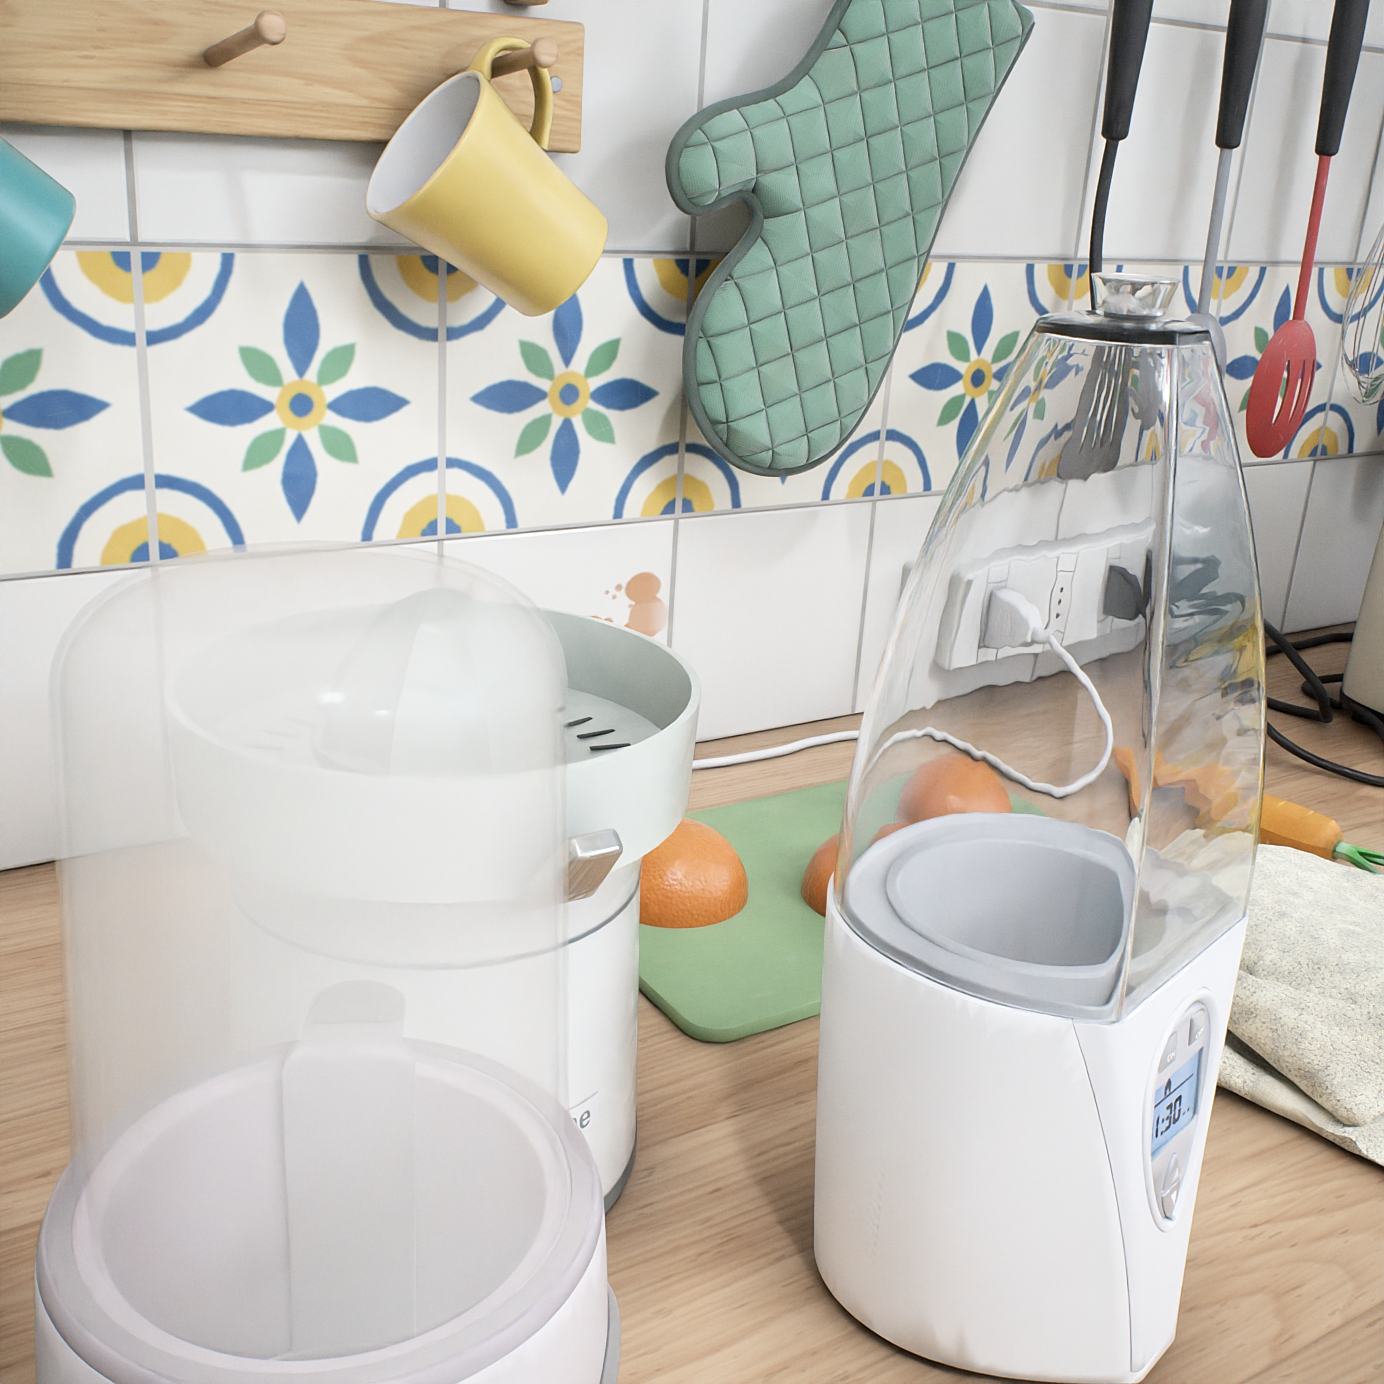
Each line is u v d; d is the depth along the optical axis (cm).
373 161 72.0
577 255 68.8
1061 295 98.2
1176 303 104.2
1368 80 107.8
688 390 78.6
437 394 77.3
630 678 53.8
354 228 72.5
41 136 64.2
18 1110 55.9
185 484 71.9
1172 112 98.6
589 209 69.4
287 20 66.3
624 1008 49.6
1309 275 101.4
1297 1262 51.9
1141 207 99.8
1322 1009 58.0
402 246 74.0
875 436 93.6
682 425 85.8
